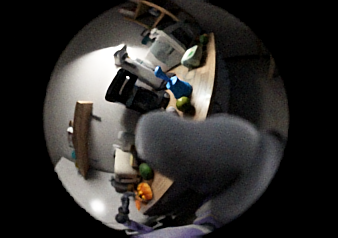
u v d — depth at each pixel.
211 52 0.205
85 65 0.205
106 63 0.328
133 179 0.293
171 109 0.261
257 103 0.358
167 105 0.372
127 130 0.574
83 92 0.275
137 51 0.438
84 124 0.279
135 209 0.199
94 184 0.205
